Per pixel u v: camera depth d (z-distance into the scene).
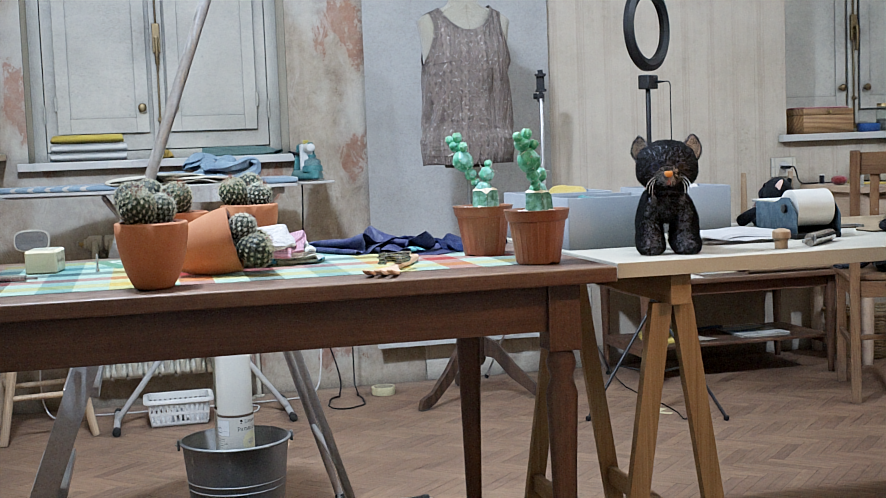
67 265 2.531
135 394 4.460
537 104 5.108
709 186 2.800
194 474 2.988
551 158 5.164
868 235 2.529
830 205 2.509
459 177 5.049
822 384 4.706
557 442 2.172
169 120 2.797
